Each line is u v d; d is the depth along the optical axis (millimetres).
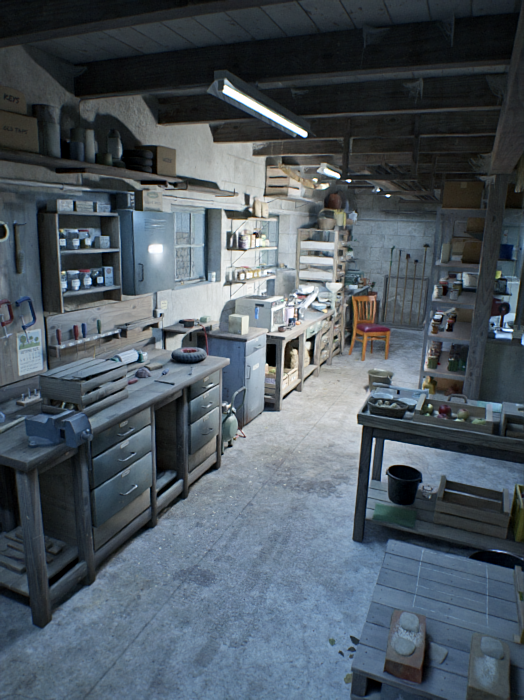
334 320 6841
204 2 1642
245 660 2180
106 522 2676
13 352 2710
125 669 2114
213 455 3817
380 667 1636
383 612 1878
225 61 2531
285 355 5886
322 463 4057
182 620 2395
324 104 3214
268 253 6421
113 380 2847
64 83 2841
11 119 2289
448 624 1832
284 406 5321
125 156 3265
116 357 3293
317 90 3212
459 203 4563
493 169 3931
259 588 2628
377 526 3211
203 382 3466
